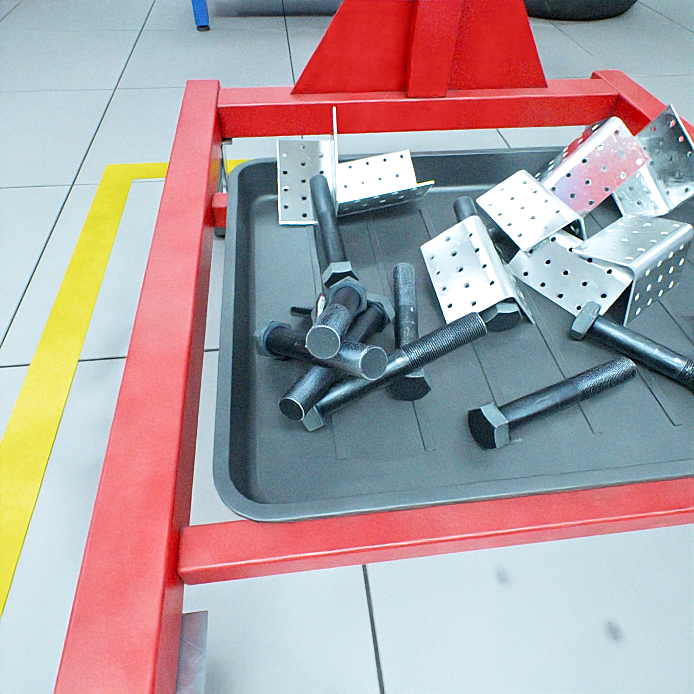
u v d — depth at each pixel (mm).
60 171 957
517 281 473
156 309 417
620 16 1719
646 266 412
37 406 597
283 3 1733
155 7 1665
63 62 1323
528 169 580
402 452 350
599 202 528
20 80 1238
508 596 468
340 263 439
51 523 505
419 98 716
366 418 368
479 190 583
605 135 508
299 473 338
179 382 367
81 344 664
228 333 367
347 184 542
